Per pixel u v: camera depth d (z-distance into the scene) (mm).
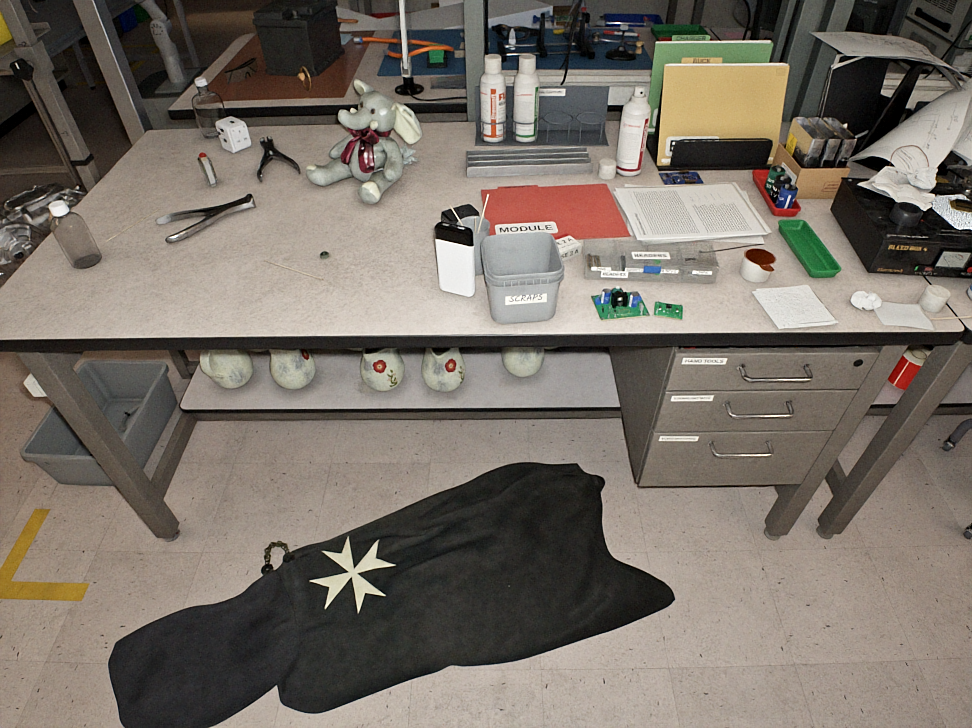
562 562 1612
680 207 1329
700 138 1443
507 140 1589
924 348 1750
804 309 1062
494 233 1267
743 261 1144
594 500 1750
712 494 1764
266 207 1368
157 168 1520
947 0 1772
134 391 2028
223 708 1359
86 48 4925
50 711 1357
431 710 1364
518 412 1778
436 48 1998
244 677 1408
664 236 1250
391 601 1540
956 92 1384
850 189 1230
